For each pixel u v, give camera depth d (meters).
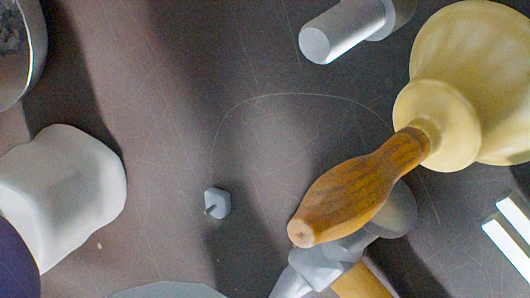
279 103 0.700
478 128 0.568
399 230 0.651
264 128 0.714
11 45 0.788
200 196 0.767
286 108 0.699
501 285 0.664
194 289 0.094
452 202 0.660
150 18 0.730
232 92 0.717
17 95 0.790
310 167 0.707
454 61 0.582
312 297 0.737
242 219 0.754
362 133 0.676
